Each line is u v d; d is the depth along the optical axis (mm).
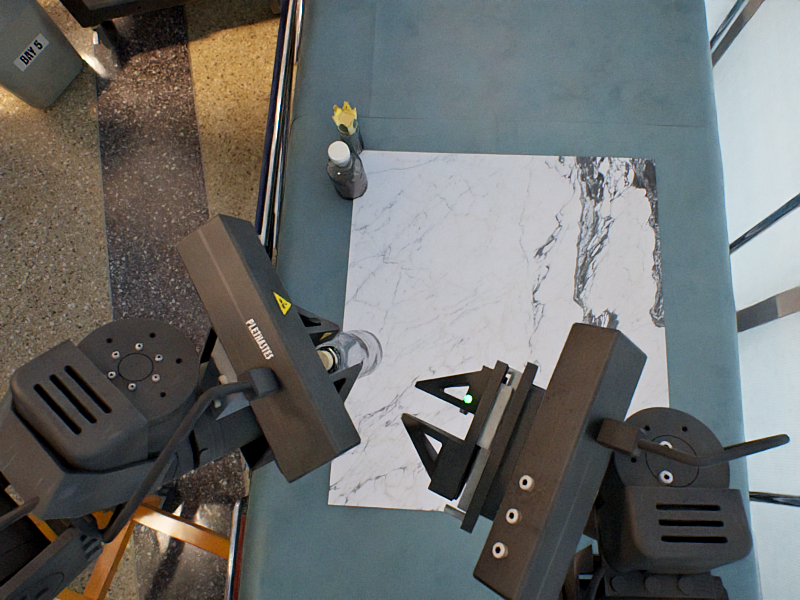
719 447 289
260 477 747
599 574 296
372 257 809
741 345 1102
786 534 936
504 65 880
